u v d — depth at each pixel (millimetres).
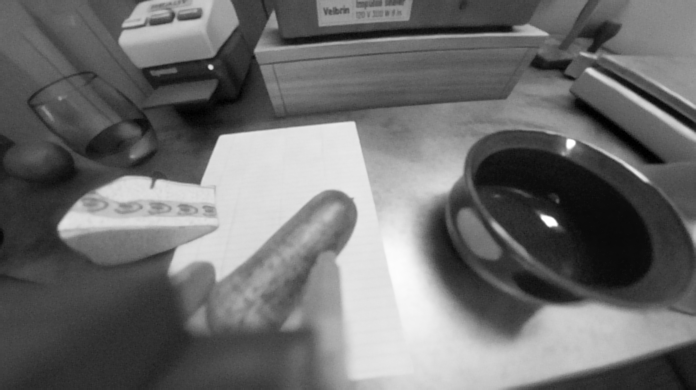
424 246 182
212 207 206
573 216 163
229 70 309
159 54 264
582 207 157
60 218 218
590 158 142
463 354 135
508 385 124
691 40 305
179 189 199
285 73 255
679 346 126
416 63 259
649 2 348
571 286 88
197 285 119
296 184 229
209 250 187
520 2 212
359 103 302
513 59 263
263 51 231
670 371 686
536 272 96
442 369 131
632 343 130
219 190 229
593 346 131
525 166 175
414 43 239
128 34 249
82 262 185
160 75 287
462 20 225
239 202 218
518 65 271
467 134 269
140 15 264
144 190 176
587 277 138
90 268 181
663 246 103
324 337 57
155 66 280
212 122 312
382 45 238
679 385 657
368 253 179
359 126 288
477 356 134
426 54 251
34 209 228
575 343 134
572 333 137
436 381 128
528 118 286
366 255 179
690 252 93
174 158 267
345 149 260
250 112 323
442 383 127
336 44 233
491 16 223
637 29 377
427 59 256
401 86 285
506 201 192
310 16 212
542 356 131
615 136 259
